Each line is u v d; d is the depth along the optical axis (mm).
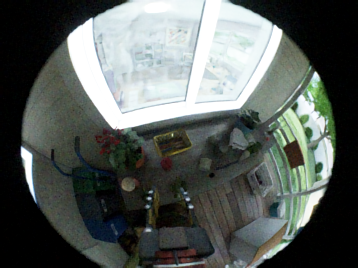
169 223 417
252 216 1017
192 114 652
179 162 614
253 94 585
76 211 428
